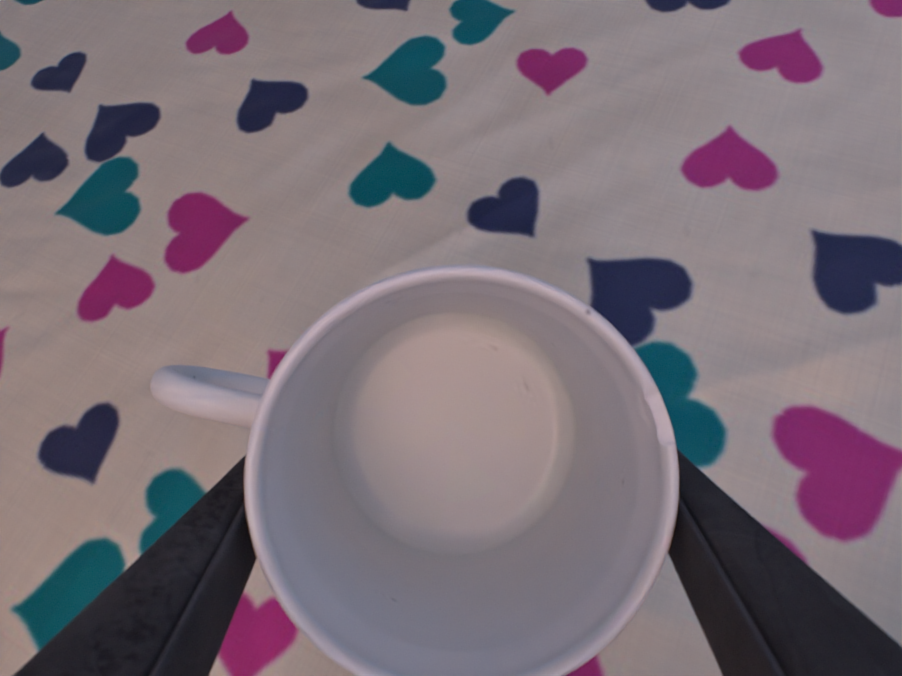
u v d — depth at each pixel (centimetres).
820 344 21.3
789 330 21.7
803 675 6.6
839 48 26.4
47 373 25.6
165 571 8.4
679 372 21.6
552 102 27.5
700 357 21.8
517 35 29.6
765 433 20.4
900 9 26.8
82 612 7.8
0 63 34.6
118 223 28.4
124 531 22.3
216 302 25.8
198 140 29.8
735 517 9.1
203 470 22.8
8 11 36.6
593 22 29.2
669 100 26.6
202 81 31.5
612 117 26.7
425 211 26.1
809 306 21.9
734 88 26.4
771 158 24.7
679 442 20.7
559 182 25.7
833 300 21.9
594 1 29.7
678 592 18.8
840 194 23.6
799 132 25.0
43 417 24.7
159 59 32.7
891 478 19.3
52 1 36.3
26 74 33.9
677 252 23.6
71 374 25.4
